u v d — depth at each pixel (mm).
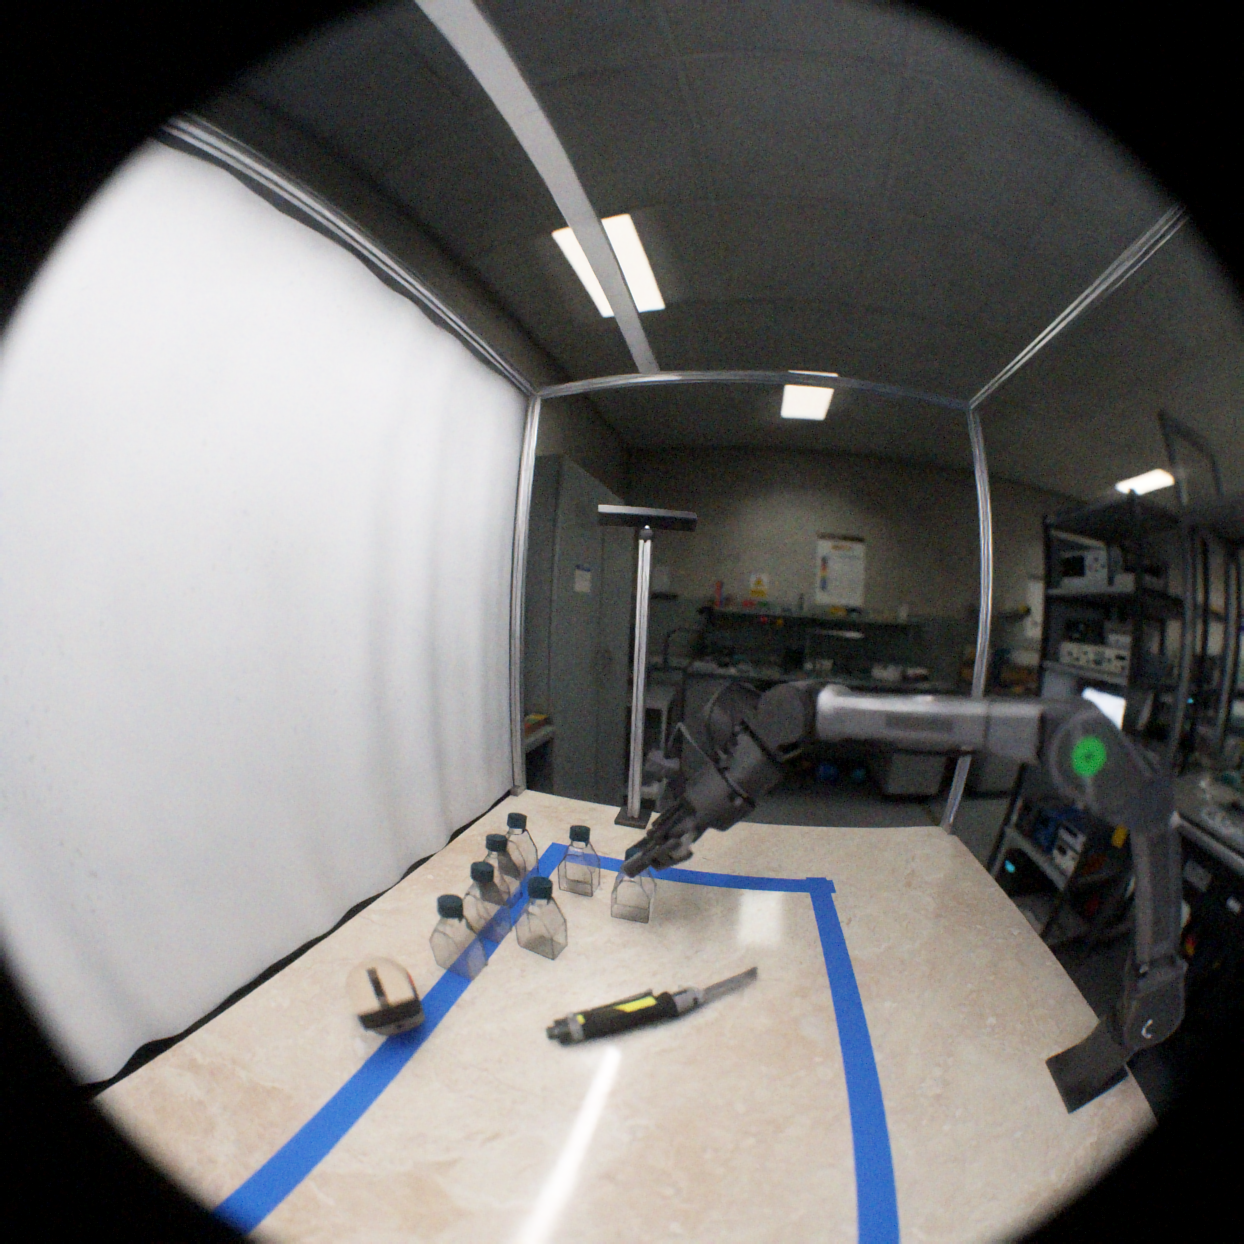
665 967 360
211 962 153
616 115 407
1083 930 660
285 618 310
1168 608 632
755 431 2783
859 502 2897
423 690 527
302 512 314
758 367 1884
